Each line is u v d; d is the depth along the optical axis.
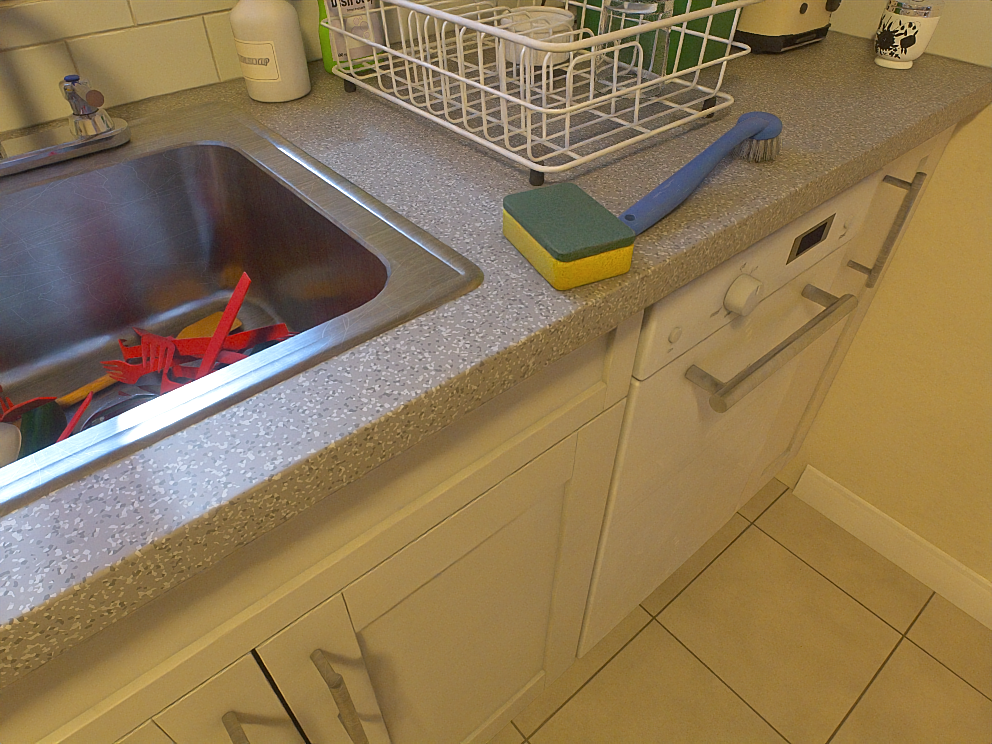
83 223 0.618
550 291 0.448
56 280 0.626
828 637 1.184
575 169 0.597
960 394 1.059
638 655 1.161
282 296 0.700
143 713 0.401
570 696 1.109
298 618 0.462
